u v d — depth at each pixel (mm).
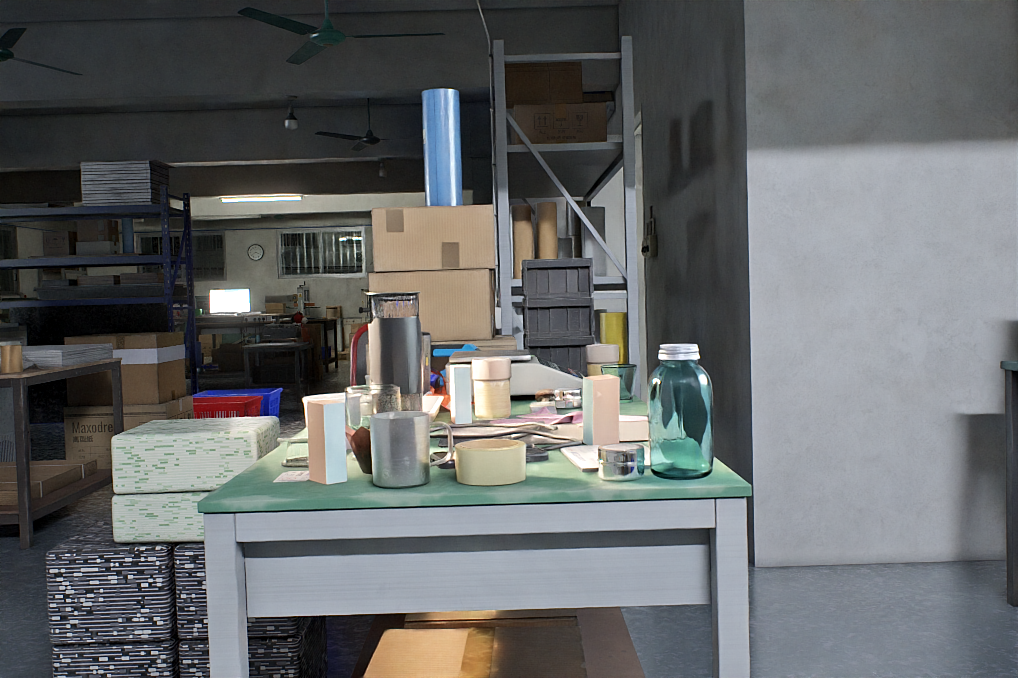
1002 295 3559
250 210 17136
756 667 2654
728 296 3895
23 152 10586
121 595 1901
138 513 1925
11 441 6114
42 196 14084
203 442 1926
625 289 3969
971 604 3115
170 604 1916
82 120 10573
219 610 1225
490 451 1256
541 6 7108
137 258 7828
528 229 4117
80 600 1900
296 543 1263
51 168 10727
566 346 2770
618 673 2239
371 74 7149
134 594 1902
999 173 3540
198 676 1908
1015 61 3523
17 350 4316
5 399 6073
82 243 7948
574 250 5351
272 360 10810
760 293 3556
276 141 10590
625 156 3831
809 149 3534
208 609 1225
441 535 1223
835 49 3520
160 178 8116
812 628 2941
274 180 14085
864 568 3541
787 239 3548
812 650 2765
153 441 1922
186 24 7130
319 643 2114
